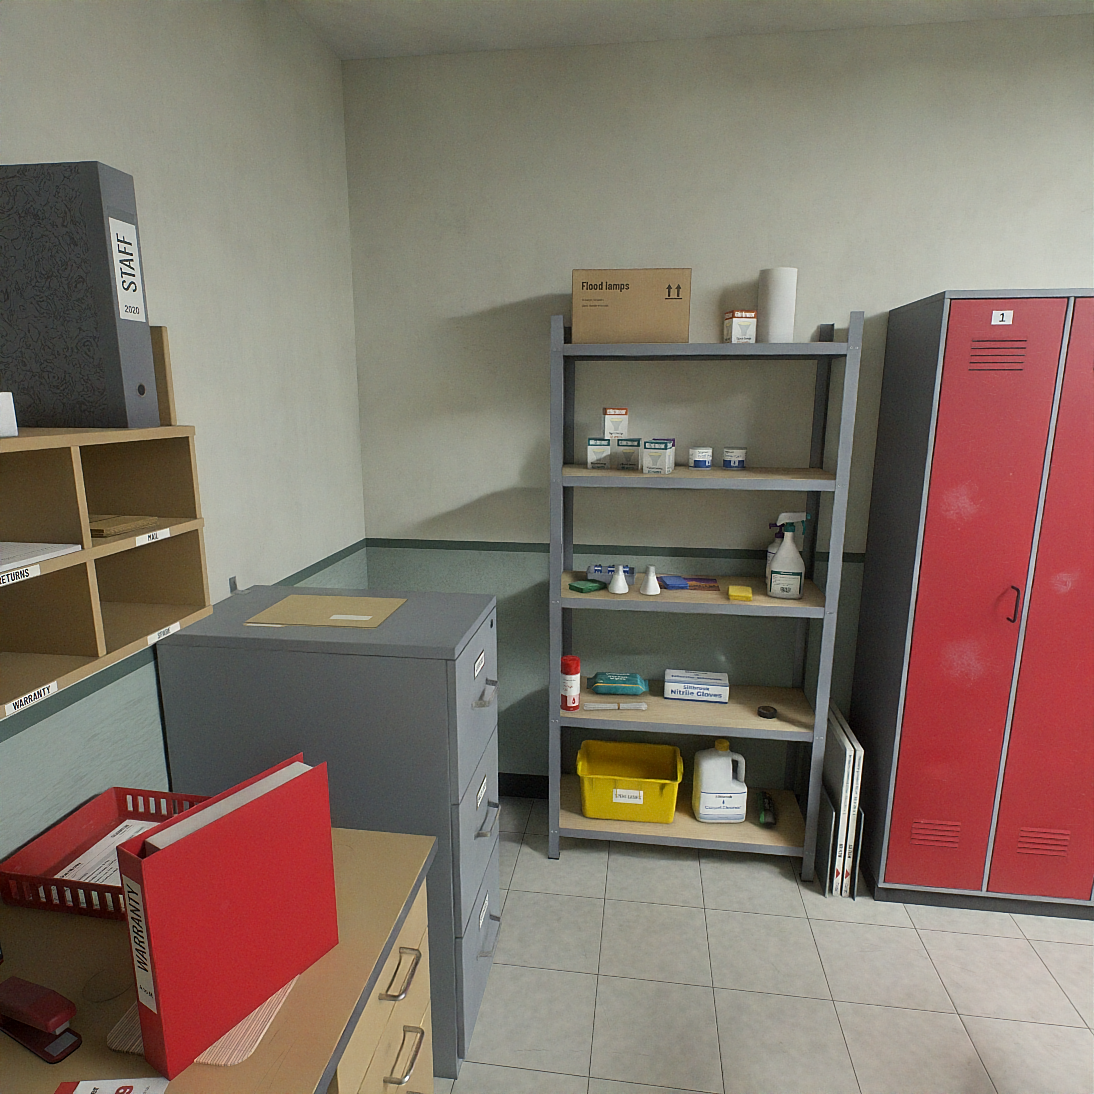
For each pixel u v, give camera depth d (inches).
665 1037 69.81
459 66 91.16
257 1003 37.63
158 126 59.31
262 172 75.21
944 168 86.19
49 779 50.39
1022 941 82.21
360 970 40.33
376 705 58.61
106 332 40.76
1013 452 75.25
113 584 48.67
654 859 96.57
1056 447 74.59
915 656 81.03
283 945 38.69
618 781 95.41
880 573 90.20
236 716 60.64
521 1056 67.77
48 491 37.04
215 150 67.08
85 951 41.65
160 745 62.00
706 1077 65.73
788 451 95.38
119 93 54.90
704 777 95.24
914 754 83.38
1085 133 83.52
